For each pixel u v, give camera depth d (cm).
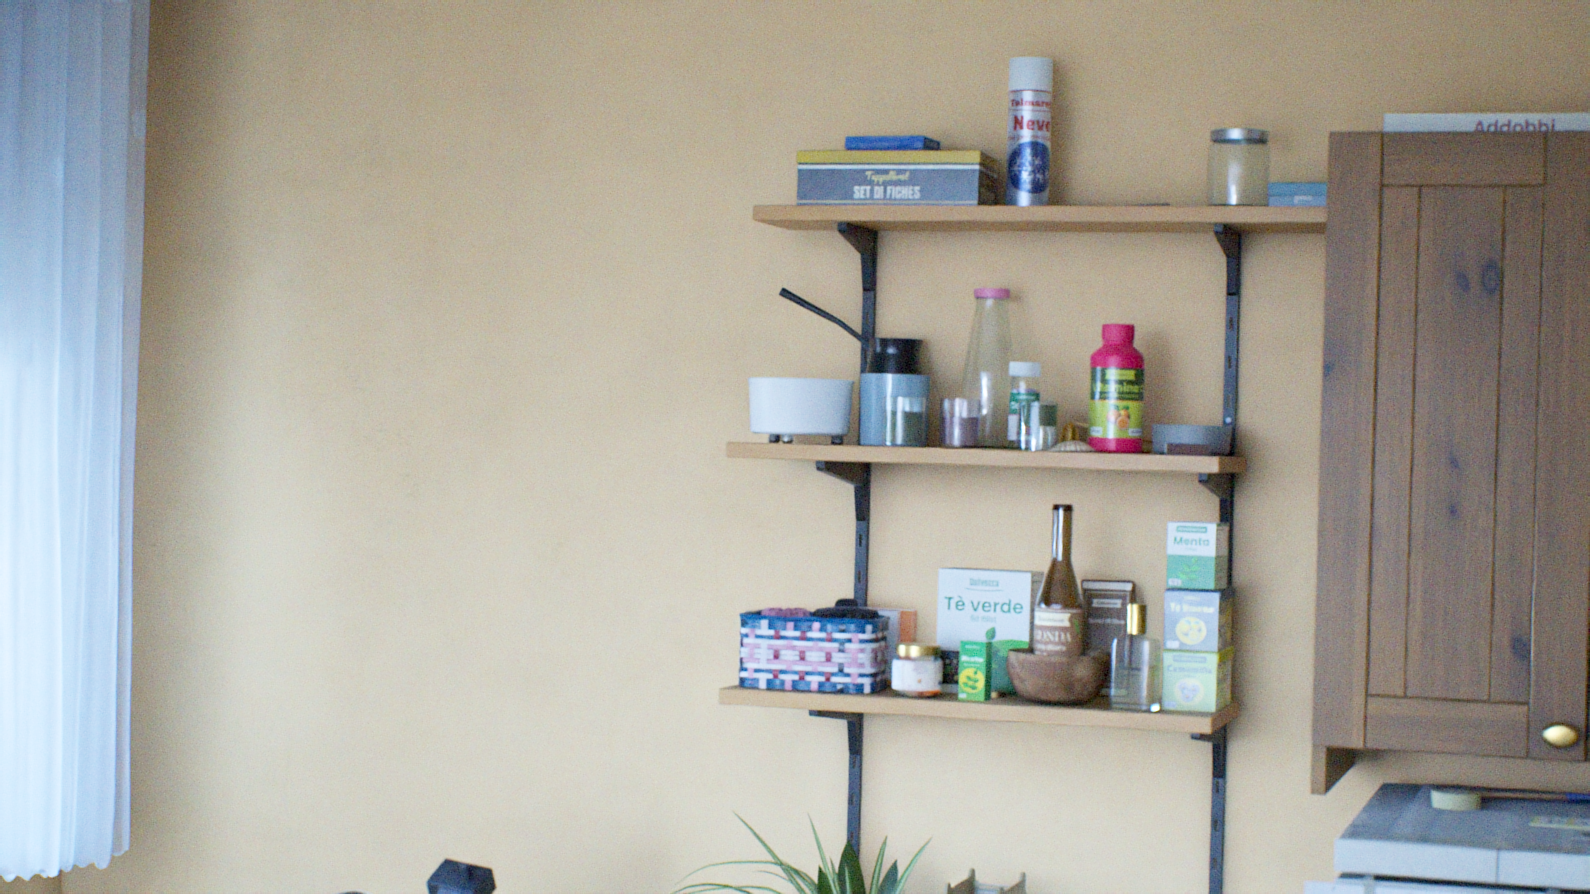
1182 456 328.1
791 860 368.7
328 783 389.5
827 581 367.4
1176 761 353.1
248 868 393.3
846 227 352.0
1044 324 358.8
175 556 397.2
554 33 380.0
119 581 400.0
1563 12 339.3
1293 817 348.5
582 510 378.2
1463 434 307.8
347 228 389.3
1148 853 354.1
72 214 357.8
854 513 366.4
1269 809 349.5
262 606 392.9
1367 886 284.8
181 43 397.6
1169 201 353.9
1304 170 348.8
